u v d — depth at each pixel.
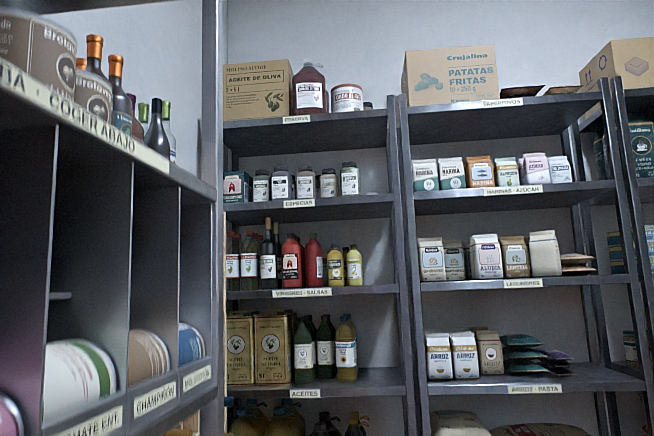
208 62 0.841
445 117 1.991
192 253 0.782
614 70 1.944
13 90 0.349
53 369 0.416
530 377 1.825
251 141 2.199
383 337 2.236
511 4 2.440
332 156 2.410
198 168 2.039
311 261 2.009
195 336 0.734
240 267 2.065
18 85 0.353
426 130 2.148
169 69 1.795
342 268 1.993
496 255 1.874
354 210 2.063
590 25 2.376
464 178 1.977
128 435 0.492
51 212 0.397
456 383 1.773
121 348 0.503
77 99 0.589
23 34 0.467
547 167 1.908
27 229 0.396
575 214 2.197
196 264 0.778
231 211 1.957
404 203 2.292
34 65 0.469
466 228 2.277
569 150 2.248
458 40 2.439
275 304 2.317
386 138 2.355
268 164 2.440
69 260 0.526
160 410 0.565
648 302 1.716
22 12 0.470
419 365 1.765
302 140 2.216
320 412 2.083
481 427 1.814
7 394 0.374
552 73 2.357
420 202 1.934
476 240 1.911
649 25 2.343
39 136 0.409
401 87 2.332
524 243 1.914
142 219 0.663
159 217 0.660
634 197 1.781
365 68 2.469
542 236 1.877
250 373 1.909
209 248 0.780
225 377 1.442
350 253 2.024
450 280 2.037
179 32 1.915
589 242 2.169
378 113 1.947
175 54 1.861
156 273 0.648
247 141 2.196
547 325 2.166
